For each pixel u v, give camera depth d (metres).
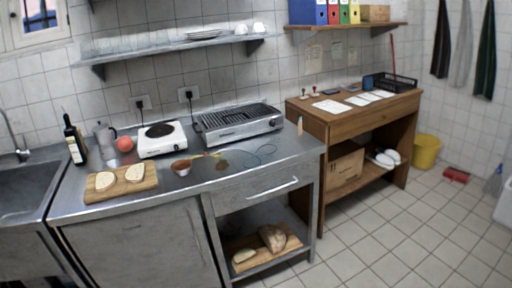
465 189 1.753
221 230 1.495
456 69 1.927
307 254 1.399
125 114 1.289
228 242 1.391
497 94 1.631
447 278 1.069
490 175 1.597
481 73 1.707
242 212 1.668
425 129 2.400
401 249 1.371
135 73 1.265
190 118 1.444
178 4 1.275
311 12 1.335
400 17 2.019
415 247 1.356
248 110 1.370
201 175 0.950
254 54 1.531
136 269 0.868
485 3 1.576
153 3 1.218
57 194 0.805
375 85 1.775
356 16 1.425
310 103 1.577
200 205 1.555
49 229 0.705
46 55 1.036
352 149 1.648
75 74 1.126
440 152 2.251
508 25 1.438
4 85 0.956
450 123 2.110
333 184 1.612
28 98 1.033
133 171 0.928
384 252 1.380
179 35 1.319
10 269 0.615
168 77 1.348
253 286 1.272
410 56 2.205
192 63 1.386
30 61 1.002
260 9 1.476
